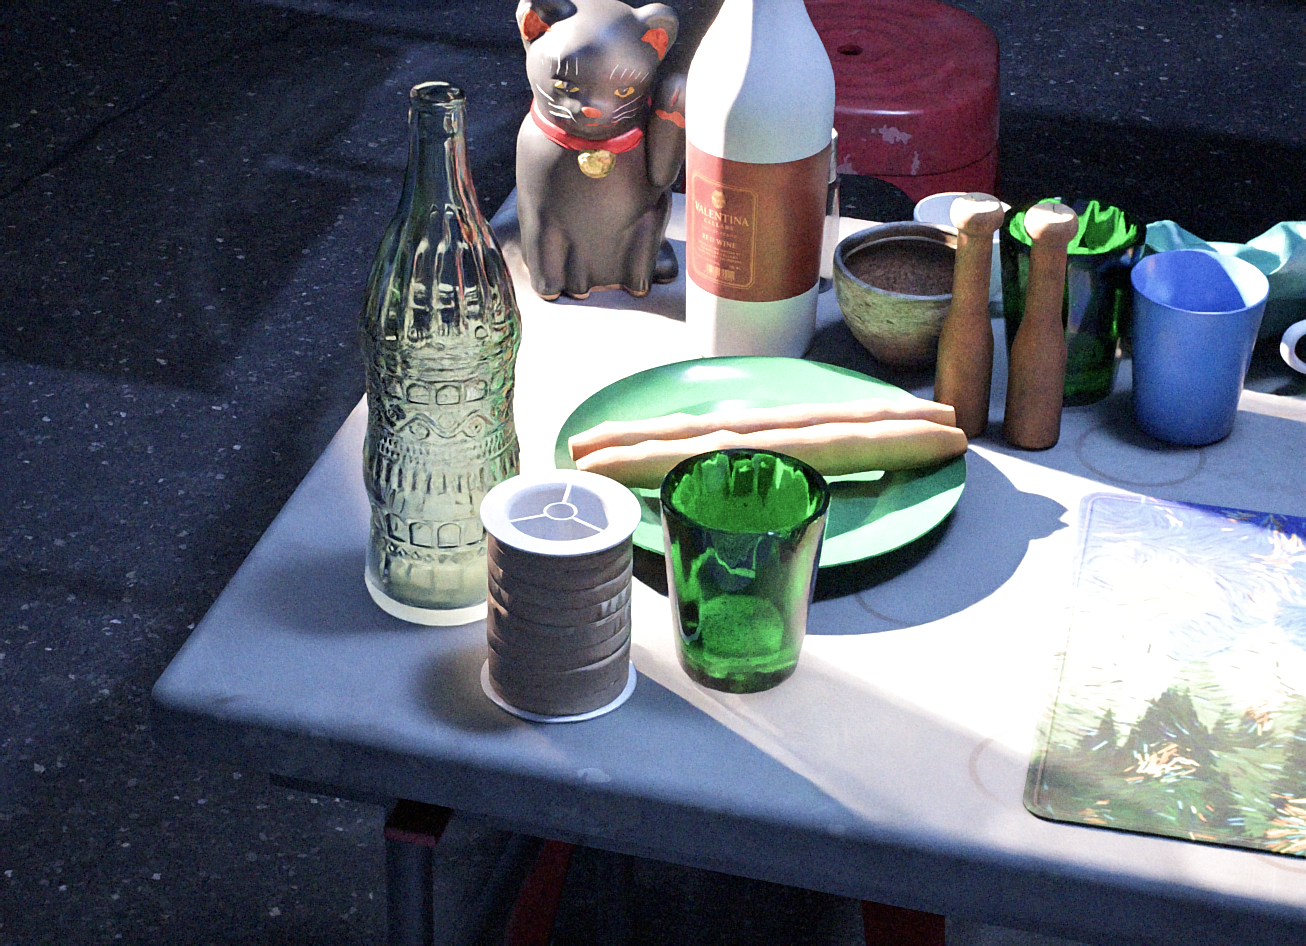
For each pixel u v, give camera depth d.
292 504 1.711
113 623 2.914
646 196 1.900
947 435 1.716
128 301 3.434
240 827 2.664
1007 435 1.778
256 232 3.578
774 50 1.748
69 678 2.839
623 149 1.878
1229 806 1.499
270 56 3.983
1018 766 1.525
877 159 2.853
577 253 1.906
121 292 3.451
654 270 1.925
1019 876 1.473
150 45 4.003
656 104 1.867
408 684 1.571
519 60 3.990
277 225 3.594
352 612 1.623
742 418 1.711
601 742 1.534
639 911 2.583
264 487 3.120
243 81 3.918
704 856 1.522
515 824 1.584
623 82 1.851
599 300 1.912
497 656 1.547
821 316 1.901
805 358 1.858
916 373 1.846
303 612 1.622
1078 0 4.195
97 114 3.829
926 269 1.874
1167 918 1.463
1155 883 1.459
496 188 3.686
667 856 1.568
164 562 3.002
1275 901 1.447
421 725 1.542
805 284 1.825
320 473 1.736
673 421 1.705
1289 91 3.967
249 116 3.834
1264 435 1.795
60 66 3.943
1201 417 1.769
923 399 1.820
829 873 1.503
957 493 1.695
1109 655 1.603
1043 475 1.753
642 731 1.542
